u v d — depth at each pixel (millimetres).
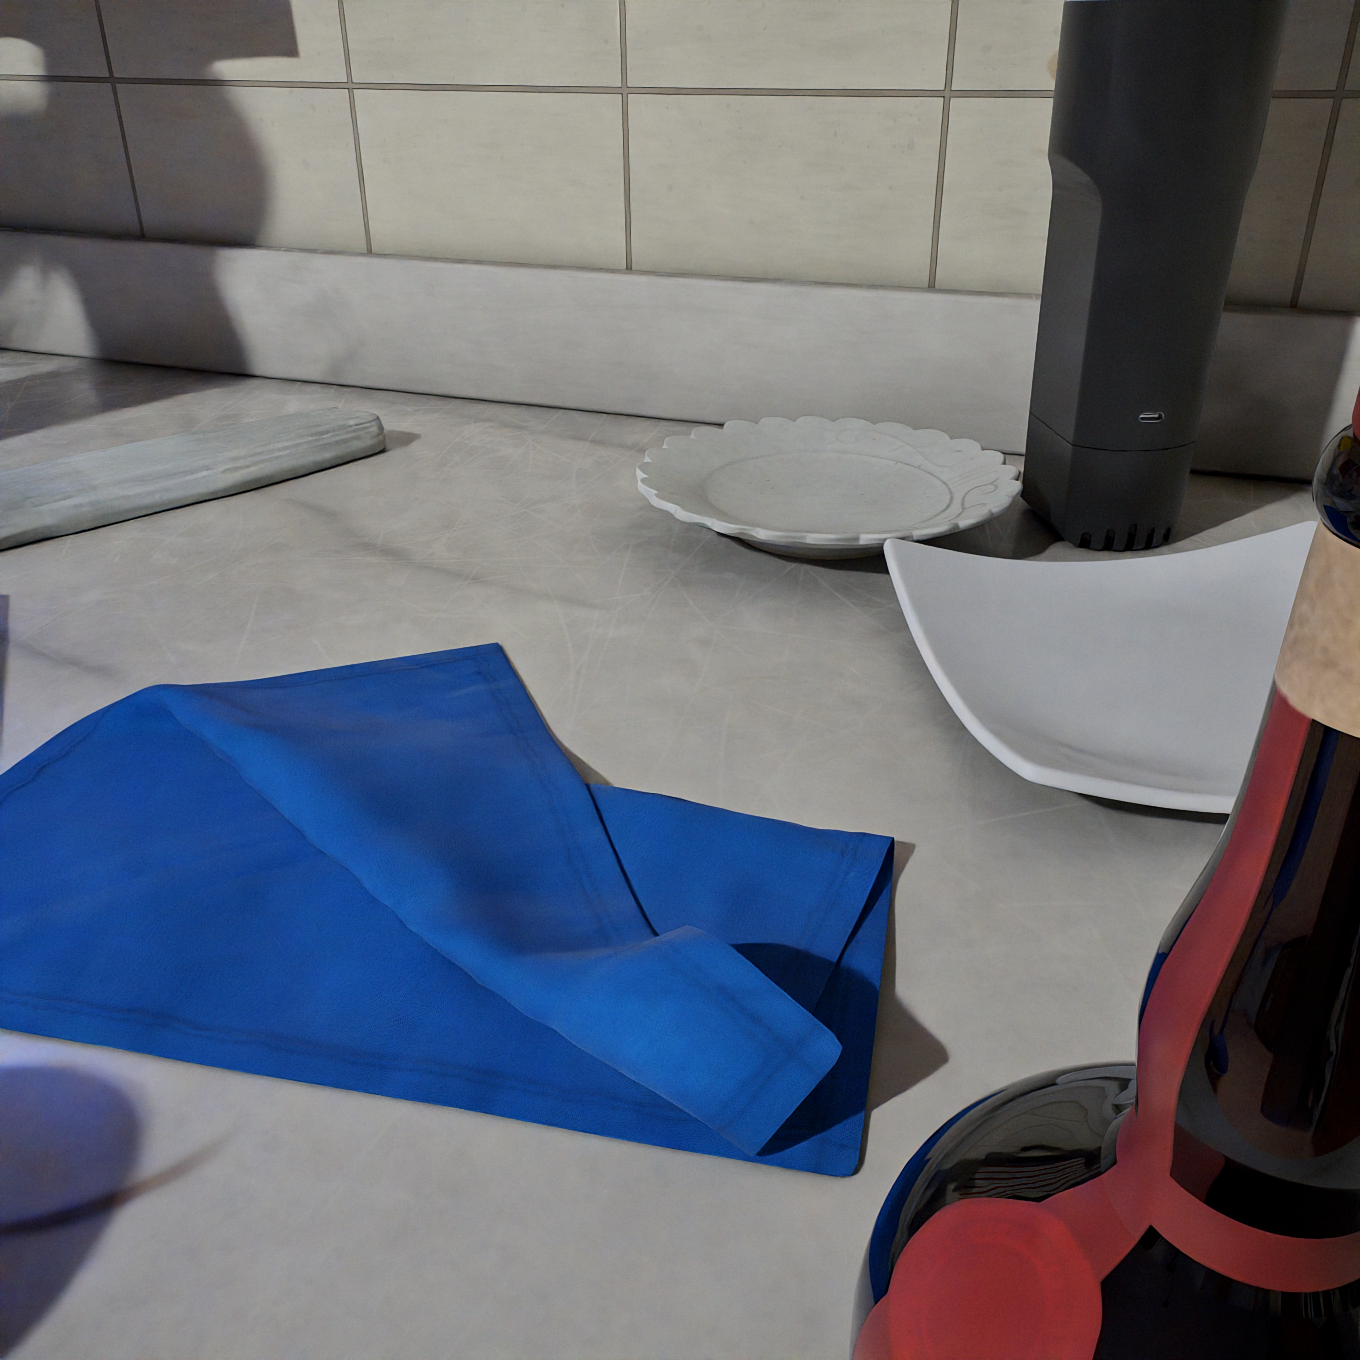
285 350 719
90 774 347
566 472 579
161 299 736
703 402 640
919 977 273
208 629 432
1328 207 520
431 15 622
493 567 479
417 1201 223
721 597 453
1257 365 542
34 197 754
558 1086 245
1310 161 516
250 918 290
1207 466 566
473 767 339
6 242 760
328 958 278
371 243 686
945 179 568
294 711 371
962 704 355
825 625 431
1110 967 276
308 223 695
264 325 718
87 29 694
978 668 383
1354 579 79
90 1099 245
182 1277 210
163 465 538
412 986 270
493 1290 207
